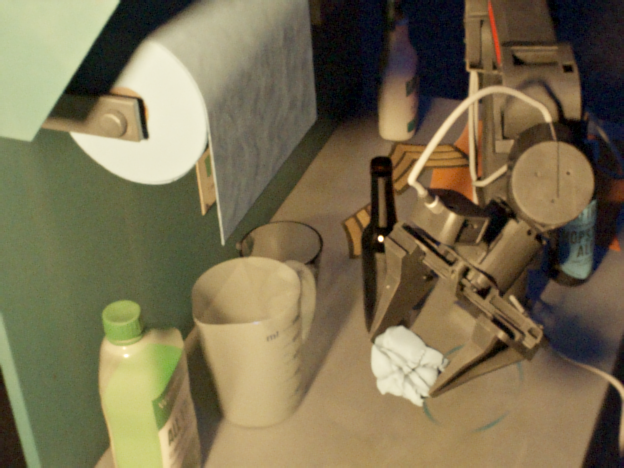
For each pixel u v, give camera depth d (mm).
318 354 1530
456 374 1050
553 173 994
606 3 4289
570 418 1415
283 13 1244
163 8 1136
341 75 1917
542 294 1591
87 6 938
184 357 1301
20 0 958
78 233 1293
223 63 1147
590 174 992
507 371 1483
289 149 1311
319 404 1462
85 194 1293
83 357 1342
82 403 1356
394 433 1416
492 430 1409
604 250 1653
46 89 997
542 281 1611
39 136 1198
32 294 1232
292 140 1314
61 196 1252
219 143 1155
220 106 1145
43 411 1285
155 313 1480
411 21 4272
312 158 1863
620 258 1637
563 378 1467
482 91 981
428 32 4201
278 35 1238
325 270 1660
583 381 1461
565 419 1414
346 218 1746
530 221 1031
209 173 1548
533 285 1606
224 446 1418
